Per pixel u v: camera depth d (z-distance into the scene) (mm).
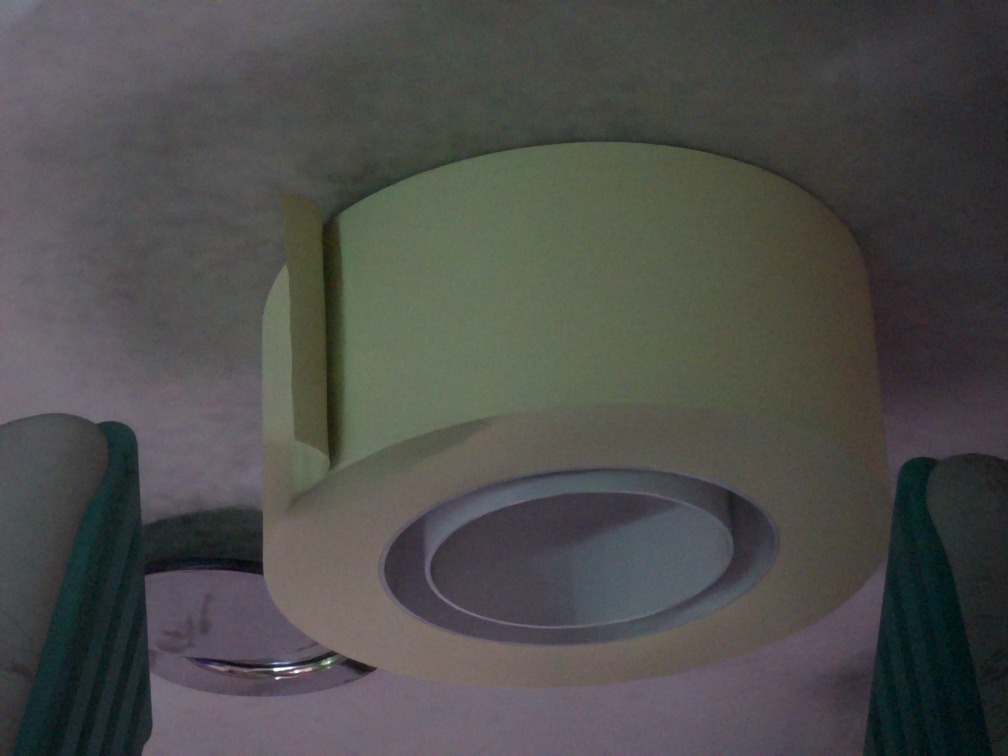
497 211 184
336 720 293
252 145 186
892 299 207
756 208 187
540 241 182
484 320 181
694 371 179
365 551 199
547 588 214
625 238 182
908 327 211
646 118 183
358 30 173
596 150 185
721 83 179
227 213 194
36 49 175
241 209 194
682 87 179
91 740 164
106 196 192
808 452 184
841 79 178
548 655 219
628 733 299
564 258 182
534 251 182
